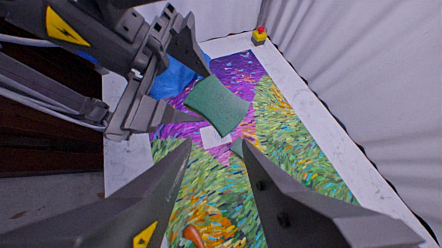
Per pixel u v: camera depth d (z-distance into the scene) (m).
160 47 0.102
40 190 0.637
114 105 0.494
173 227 0.347
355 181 0.424
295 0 0.515
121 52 0.083
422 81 0.300
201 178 0.402
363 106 0.426
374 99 0.392
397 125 0.358
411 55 0.303
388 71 0.346
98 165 0.893
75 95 0.289
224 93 0.167
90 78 1.071
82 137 0.815
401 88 0.333
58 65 0.856
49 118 0.681
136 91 0.095
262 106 0.527
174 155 0.072
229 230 0.351
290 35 0.592
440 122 0.290
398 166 0.394
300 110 0.530
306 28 0.502
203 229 0.349
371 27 0.340
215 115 0.156
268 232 0.065
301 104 0.543
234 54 0.650
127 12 0.080
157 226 0.056
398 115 0.355
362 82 0.409
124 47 0.082
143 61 0.085
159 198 0.054
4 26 0.650
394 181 0.415
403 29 0.298
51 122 0.683
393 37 0.316
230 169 0.418
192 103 0.158
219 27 0.652
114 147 0.428
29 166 0.573
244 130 0.478
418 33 0.280
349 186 0.416
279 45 0.674
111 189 0.377
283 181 0.059
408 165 0.373
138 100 0.086
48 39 0.071
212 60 0.624
